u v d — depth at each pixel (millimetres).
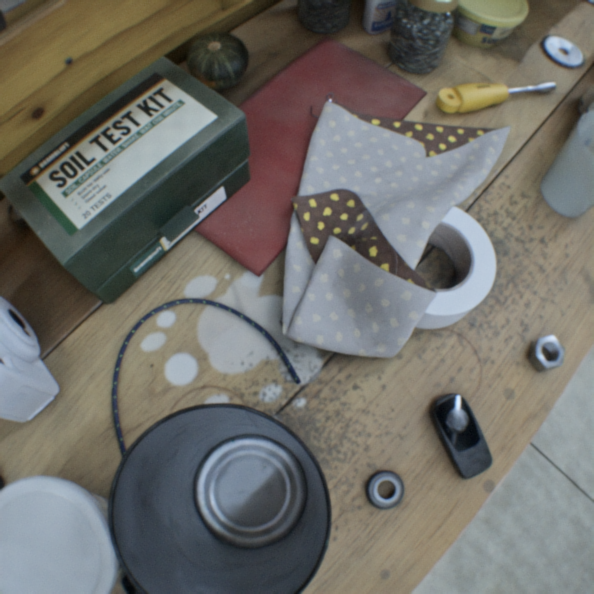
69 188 362
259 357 422
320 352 425
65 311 435
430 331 434
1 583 279
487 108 534
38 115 427
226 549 338
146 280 447
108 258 380
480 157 487
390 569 360
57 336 426
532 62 570
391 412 407
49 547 291
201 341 427
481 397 412
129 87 401
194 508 366
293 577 211
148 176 365
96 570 287
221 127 382
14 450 386
